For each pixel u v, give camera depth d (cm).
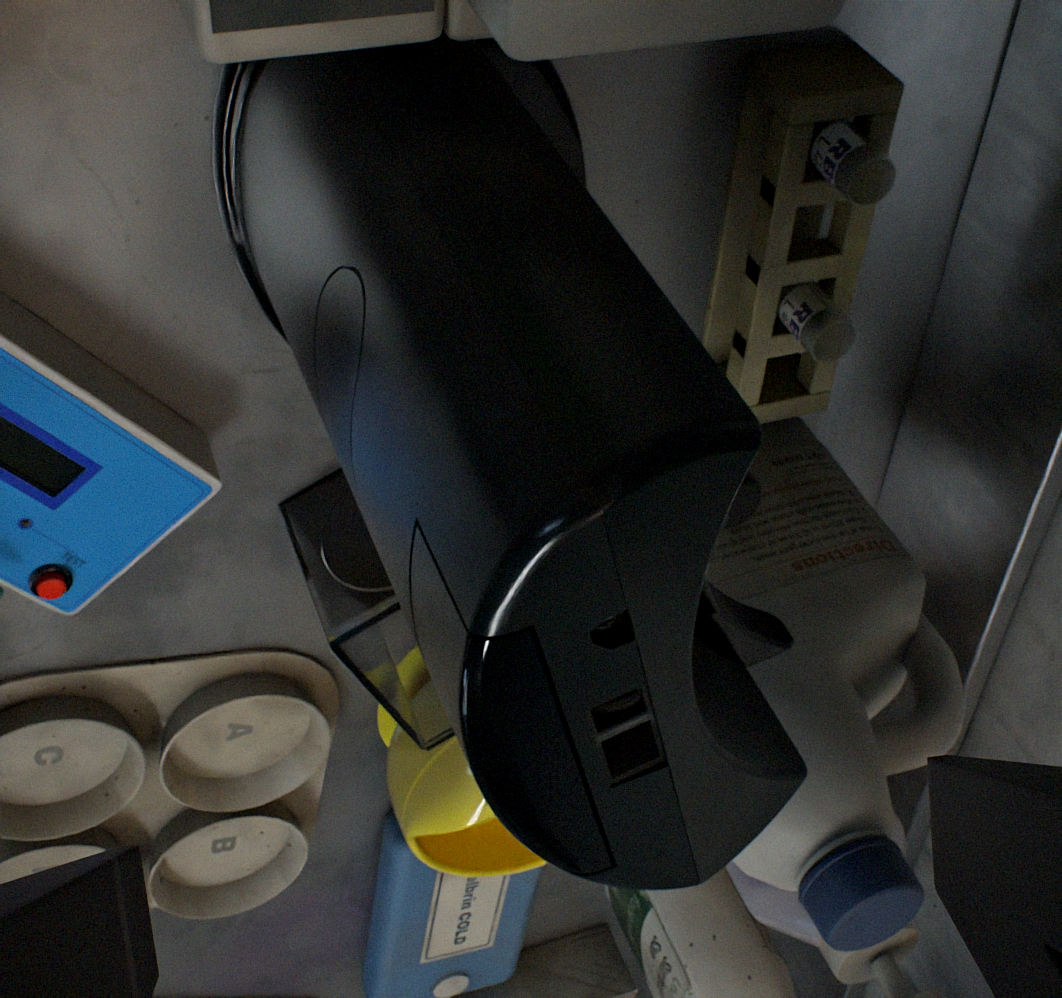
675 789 35.4
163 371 50.0
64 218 45.1
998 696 65.2
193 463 49.5
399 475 33.1
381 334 34.3
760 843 49.9
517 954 79.1
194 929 71.7
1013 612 62.9
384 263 34.9
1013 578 60.7
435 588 31.6
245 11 35.1
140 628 57.4
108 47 42.1
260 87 42.6
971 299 58.9
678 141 51.5
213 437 52.6
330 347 37.2
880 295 60.1
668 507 29.1
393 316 34.0
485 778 33.1
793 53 50.3
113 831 64.2
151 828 65.0
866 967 62.4
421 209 35.0
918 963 76.9
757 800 38.2
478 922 75.1
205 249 47.5
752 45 50.0
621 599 29.9
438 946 75.2
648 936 75.0
